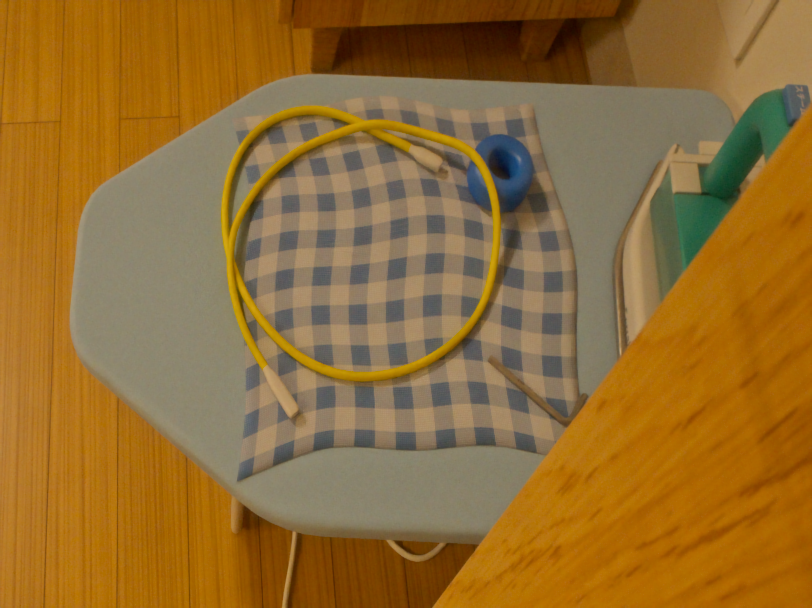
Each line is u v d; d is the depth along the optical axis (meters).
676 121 0.666
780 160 0.146
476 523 0.560
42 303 0.851
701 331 0.170
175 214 0.639
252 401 0.588
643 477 0.194
